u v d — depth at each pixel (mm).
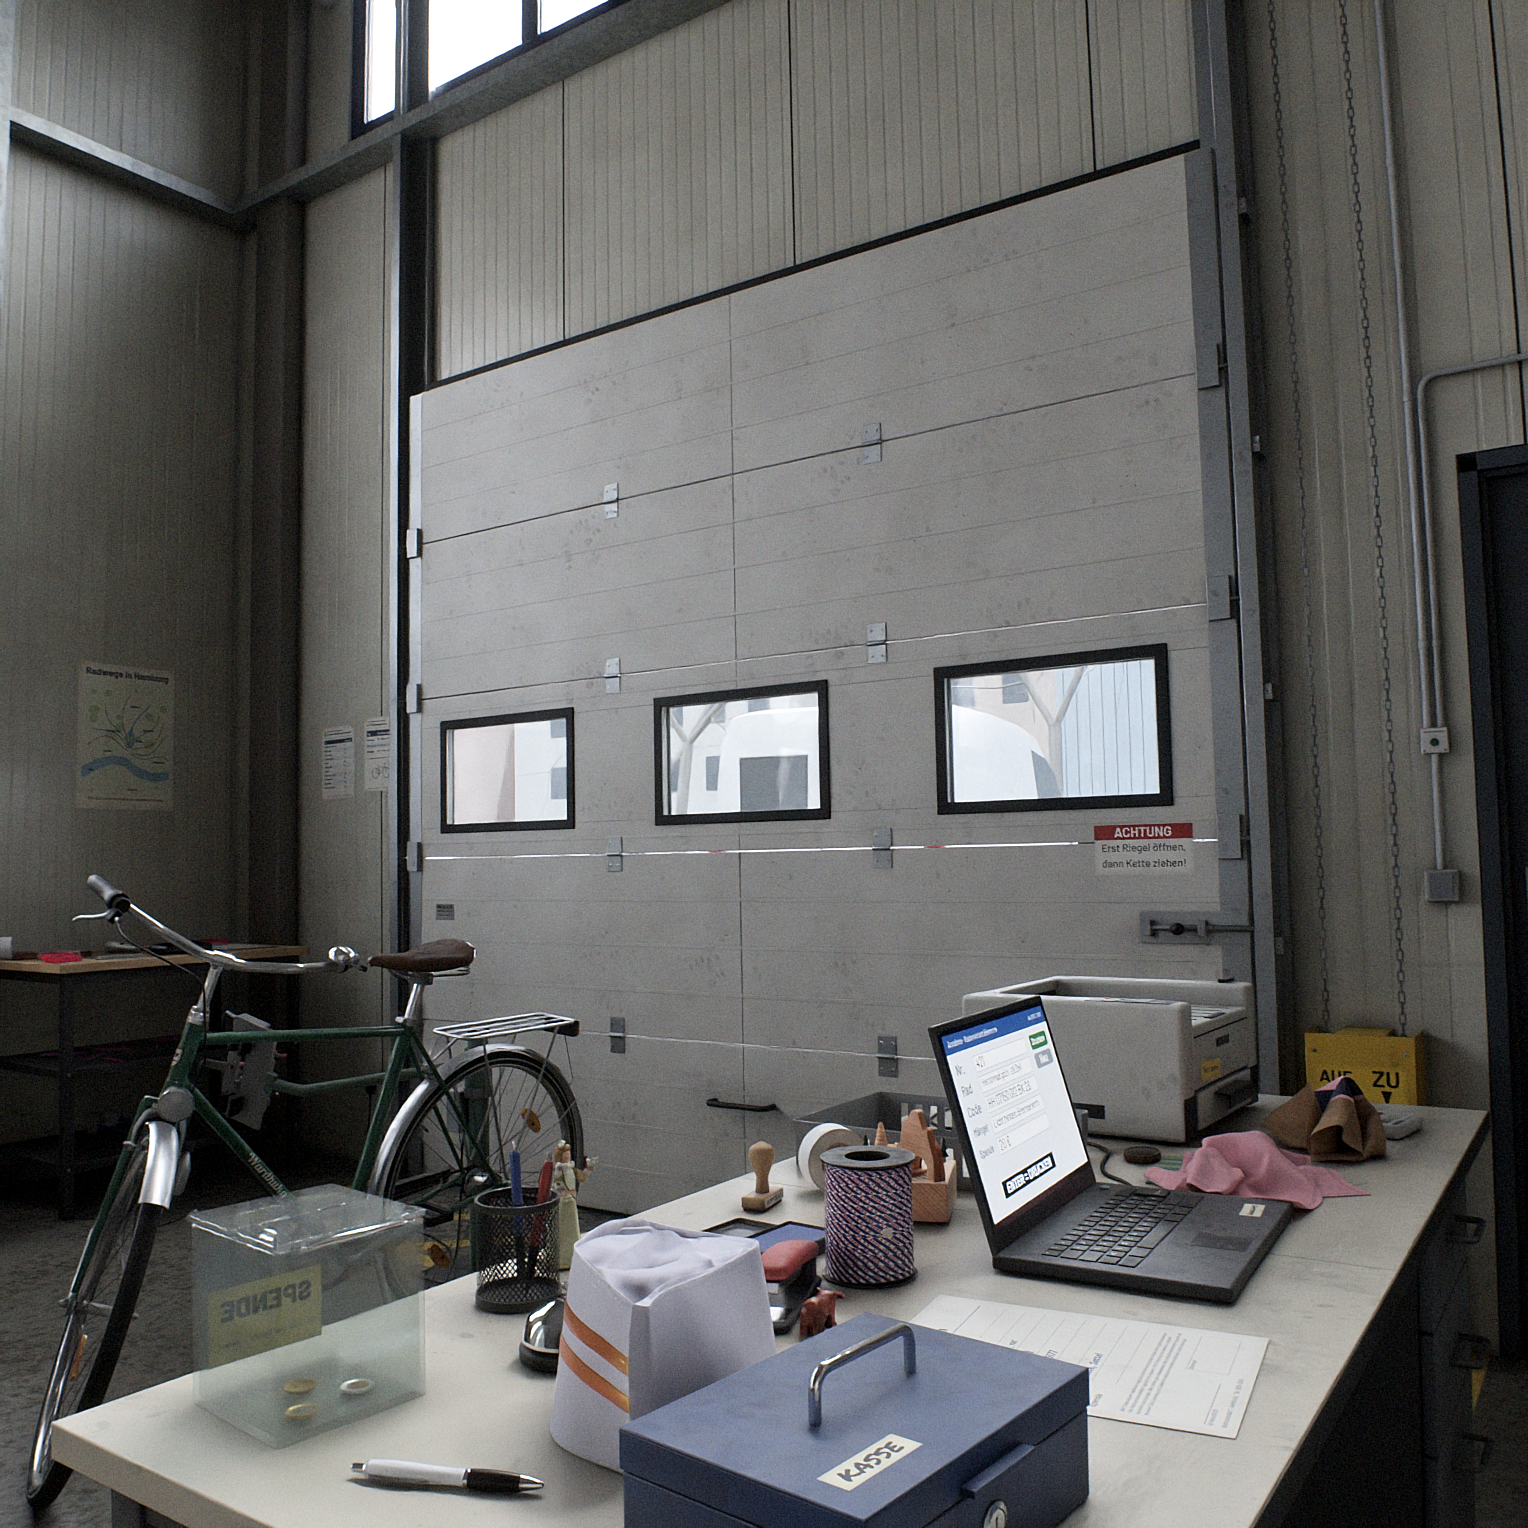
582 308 4677
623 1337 876
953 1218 1495
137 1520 951
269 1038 2810
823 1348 884
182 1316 3378
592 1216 4308
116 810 5285
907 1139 1510
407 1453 916
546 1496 851
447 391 4940
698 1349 896
